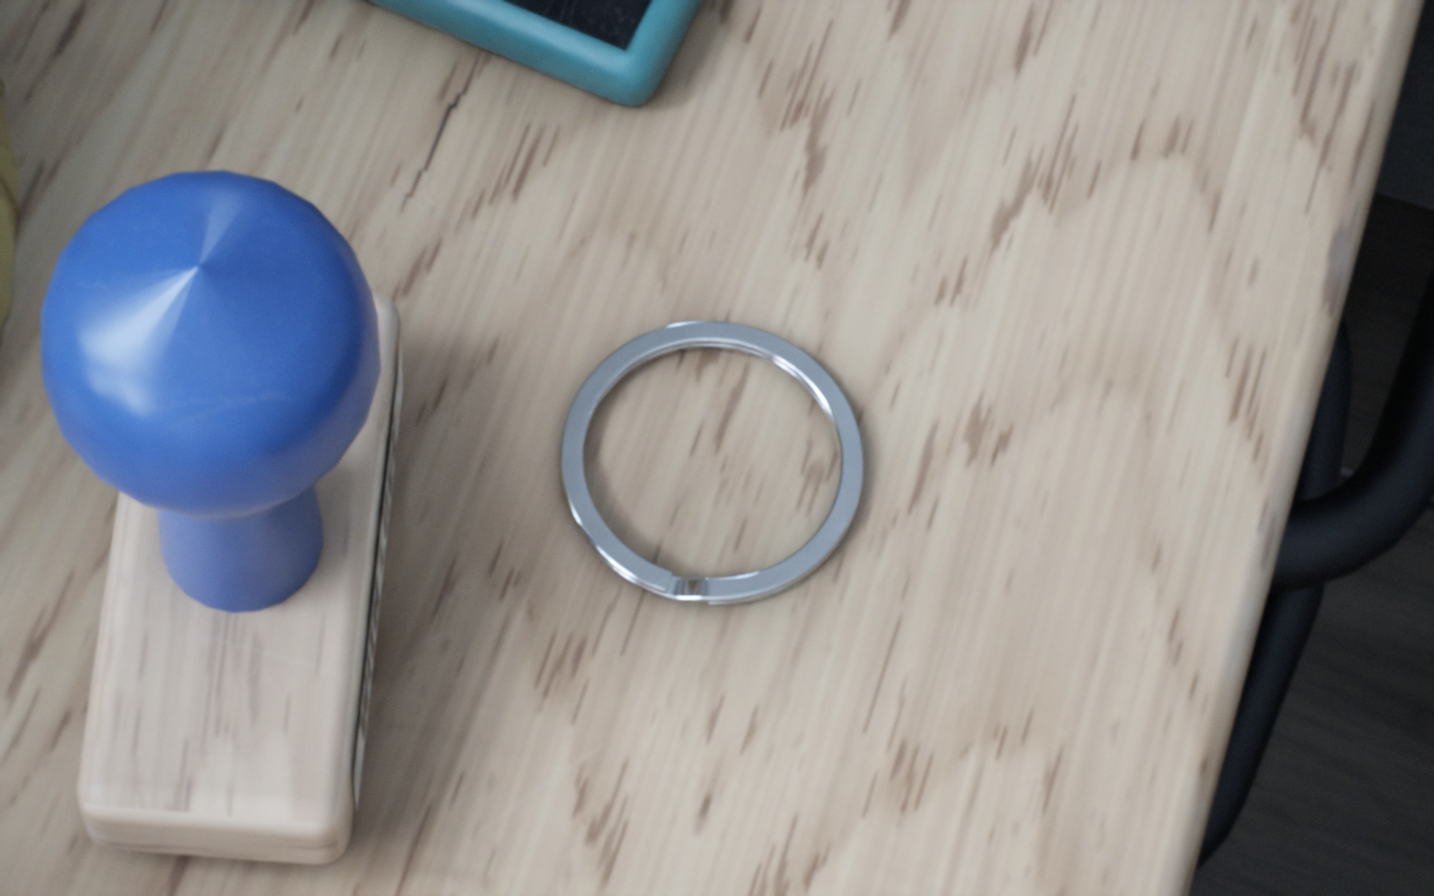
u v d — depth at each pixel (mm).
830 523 362
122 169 378
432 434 367
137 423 291
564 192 380
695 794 351
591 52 378
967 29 391
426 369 370
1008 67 390
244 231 295
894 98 387
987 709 357
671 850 349
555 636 358
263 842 335
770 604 361
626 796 351
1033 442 370
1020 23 392
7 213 371
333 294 296
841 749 354
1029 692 358
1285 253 382
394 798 349
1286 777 1145
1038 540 365
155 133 380
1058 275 379
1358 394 1206
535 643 357
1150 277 379
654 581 359
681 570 362
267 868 346
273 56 385
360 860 347
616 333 373
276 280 293
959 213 381
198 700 335
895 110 386
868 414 370
